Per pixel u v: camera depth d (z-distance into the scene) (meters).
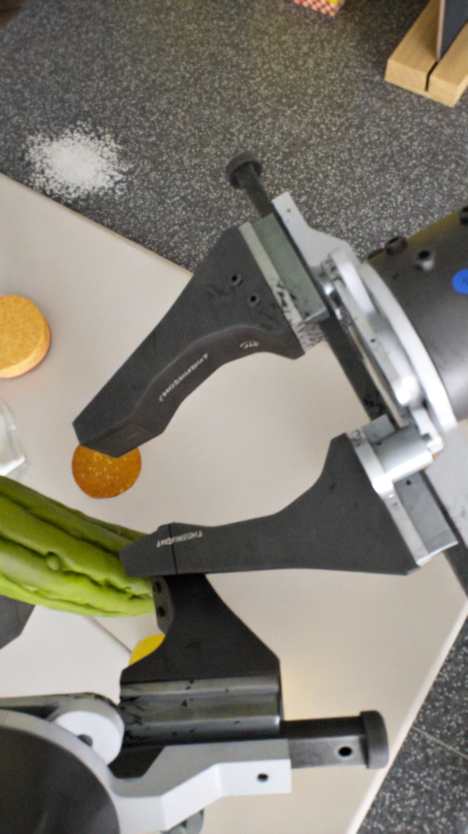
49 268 0.656
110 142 0.716
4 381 0.615
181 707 0.155
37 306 0.641
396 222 0.658
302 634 0.521
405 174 0.677
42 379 0.614
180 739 0.152
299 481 0.564
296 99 0.721
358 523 0.173
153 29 0.773
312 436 0.578
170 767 0.144
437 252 0.169
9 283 0.653
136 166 0.703
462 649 0.517
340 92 0.721
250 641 0.172
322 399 0.589
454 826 0.475
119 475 0.570
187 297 0.206
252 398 0.594
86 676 0.520
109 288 0.643
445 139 0.690
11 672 0.525
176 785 0.139
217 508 0.561
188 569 0.185
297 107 0.717
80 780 0.129
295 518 0.179
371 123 0.703
